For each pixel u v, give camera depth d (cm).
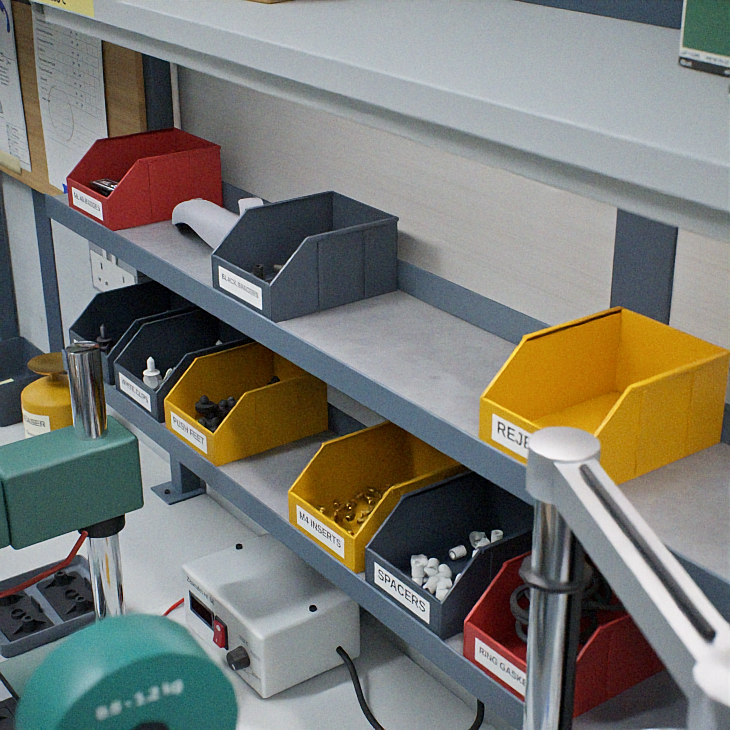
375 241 117.1
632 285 101.2
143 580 156.4
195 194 141.6
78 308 198.8
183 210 131.9
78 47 163.5
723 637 57.9
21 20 176.9
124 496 124.7
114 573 129.1
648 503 84.8
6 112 189.6
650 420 86.8
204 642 145.0
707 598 77.2
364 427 131.7
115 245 135.6
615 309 96.7
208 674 51.3
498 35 87.8
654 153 61.3
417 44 85.0
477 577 103.5
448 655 102.3
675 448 89.5
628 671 97.1
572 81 74.2
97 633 50.8
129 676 49.3
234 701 52.6
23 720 50.2
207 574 142.2
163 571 158.1
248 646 134.6
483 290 116.9
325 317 114.7
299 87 87.9
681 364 93.3
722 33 74.3
